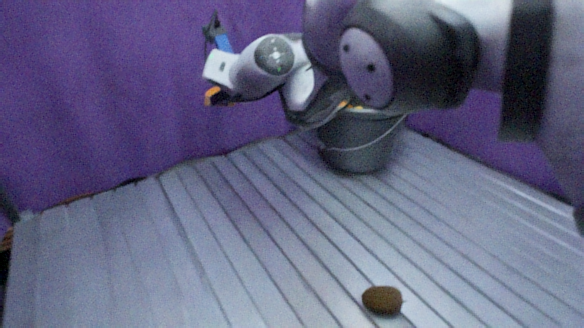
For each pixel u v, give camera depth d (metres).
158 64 0.856
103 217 0.819
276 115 1.139
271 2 0.944
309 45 0.437
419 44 0.212
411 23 0.213
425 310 0.609
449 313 0.605
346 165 0.953
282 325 0.583
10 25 0.663
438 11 0.209
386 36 0.221
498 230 0.787
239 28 0.920
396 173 0.988
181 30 0.846
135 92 0.842
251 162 1.059
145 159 0.941
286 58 0.541
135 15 0.768
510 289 0.655
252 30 0.959
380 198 0.886
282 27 0.991
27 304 0.619
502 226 0.808
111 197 0.886
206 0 0.830
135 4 0.759
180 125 0.976
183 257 0.712
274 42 0.535
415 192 0.910
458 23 0.201
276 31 0.991
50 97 0.752
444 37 0.209
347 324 0.585
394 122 0.858
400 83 0.230
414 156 1.072
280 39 0.540
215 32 0.682
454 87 0.225
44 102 0.753
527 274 0.680
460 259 0.711
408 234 0.775
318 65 0.442
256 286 0.650
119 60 0.789
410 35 0.213
